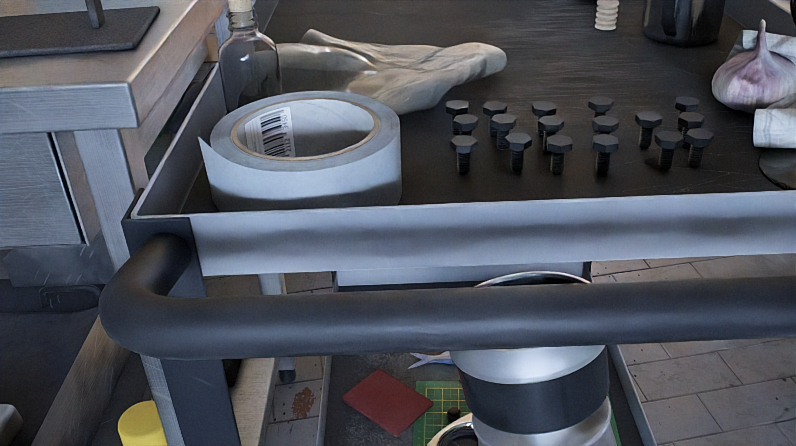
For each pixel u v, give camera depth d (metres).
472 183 0.457
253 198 0.398
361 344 0.284
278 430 1.364
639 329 0.282
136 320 0.286
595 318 0.281
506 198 0.440
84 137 0.603
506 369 0.741
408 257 0.384
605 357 0.789
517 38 0.688
